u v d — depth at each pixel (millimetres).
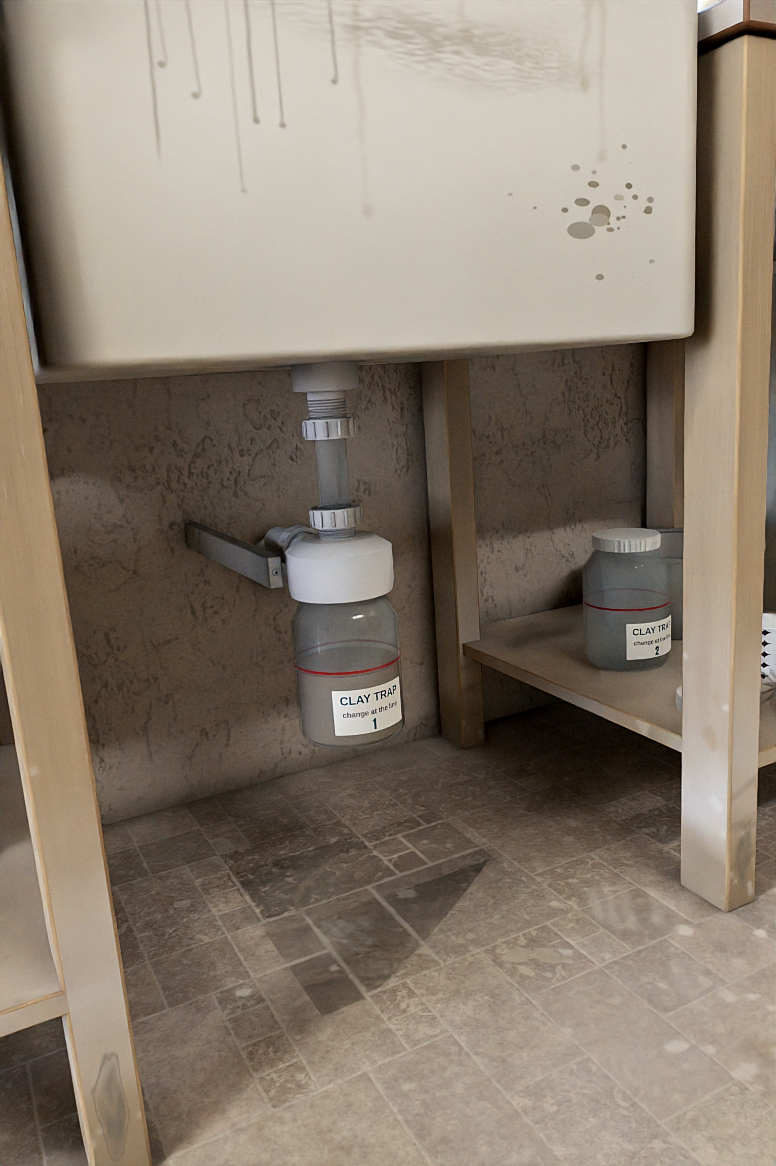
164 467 1233
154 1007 892
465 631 1412
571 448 1551
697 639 954
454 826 1209
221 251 628
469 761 1408
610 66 751
